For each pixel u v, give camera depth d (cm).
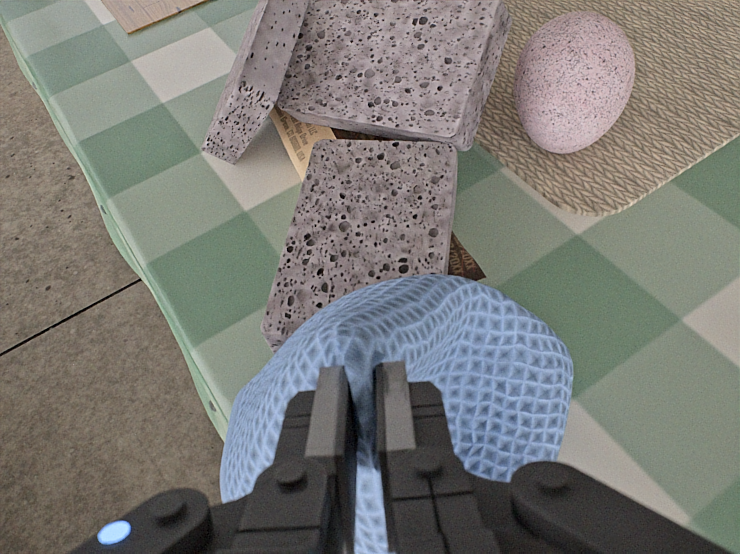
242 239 32.2
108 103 40.3
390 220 26.9
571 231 30.4
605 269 28.9
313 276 25.8
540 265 29.4
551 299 28.2
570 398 23.5
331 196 28.1
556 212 31.2
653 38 38.2
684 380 25.3
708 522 22.1
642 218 30.4
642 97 35.2
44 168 153.2
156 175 35.8
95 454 107.1
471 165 33.7
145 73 41.9
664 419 24.4
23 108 168.9
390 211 27.2
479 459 22.4
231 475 19.6
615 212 30.7
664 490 22.9
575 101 29.1
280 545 8.6
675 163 32.0
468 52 28.3
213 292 30.3
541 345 22.5
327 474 10.0
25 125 164.3
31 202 146.4
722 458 23.3
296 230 27.2
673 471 23.2
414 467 9.7
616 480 23.2
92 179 36.5
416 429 11.9
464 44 28.5
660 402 24.9
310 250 26.6
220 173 35.3
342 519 11.1
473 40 28.3
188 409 110.4
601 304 27.8
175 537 8.9
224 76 40.8
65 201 145.5
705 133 33.0
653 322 27.0
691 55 36.9
